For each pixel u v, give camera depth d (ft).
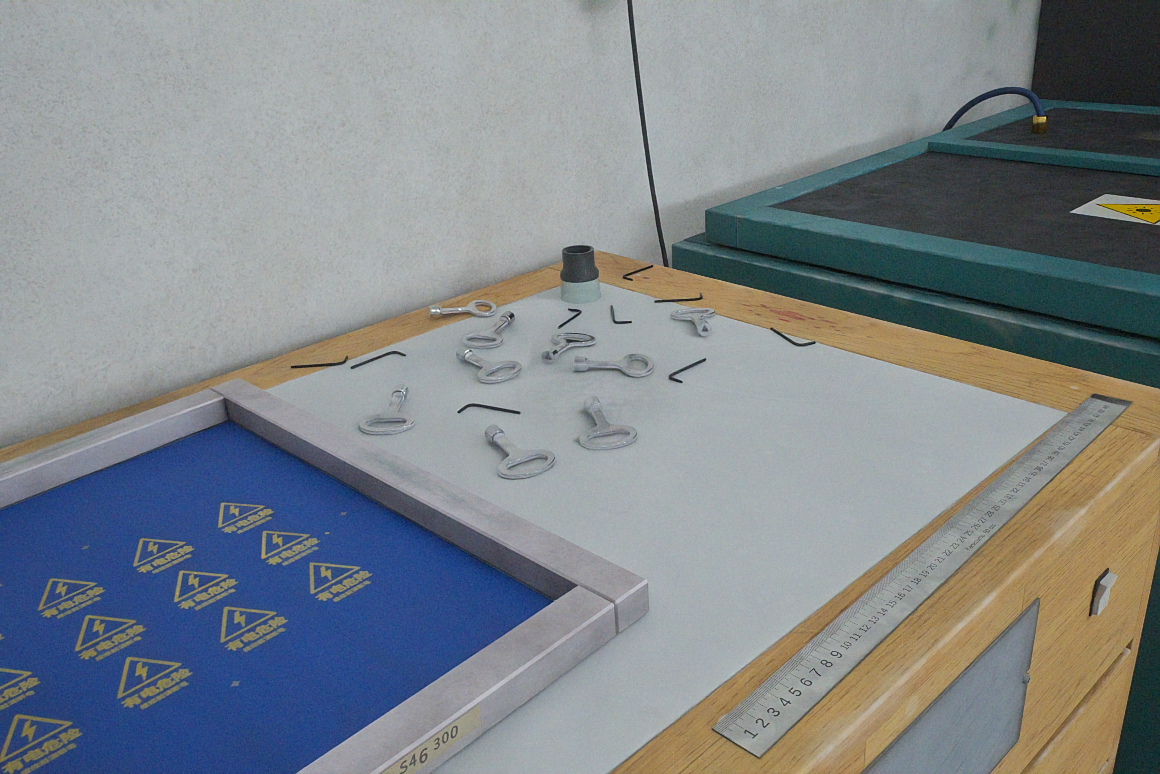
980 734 2.204
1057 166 4.743
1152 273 3.314
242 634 1.991
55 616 2.086
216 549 2.285
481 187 3.917
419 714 1.638
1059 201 4.185
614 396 2.911
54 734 1.763
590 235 4.392
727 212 4.321
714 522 2.261
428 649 1.913
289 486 2.536
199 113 3.100
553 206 4.200
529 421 2.795
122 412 3.024
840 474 2.421
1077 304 3.308
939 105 6.143
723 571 2.087
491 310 3.611
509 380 3.065
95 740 1.743
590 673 1.825
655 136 4.509
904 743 1.908
